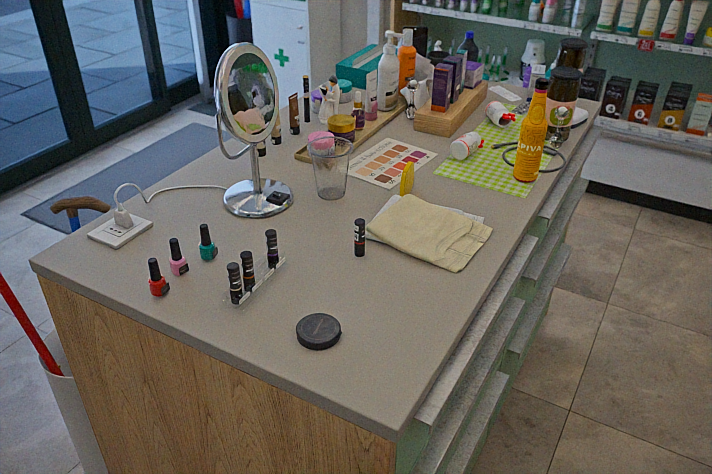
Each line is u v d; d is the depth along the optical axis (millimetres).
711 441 1889
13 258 2628
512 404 2001
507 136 1572
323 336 951
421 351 950
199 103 3995
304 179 1386
